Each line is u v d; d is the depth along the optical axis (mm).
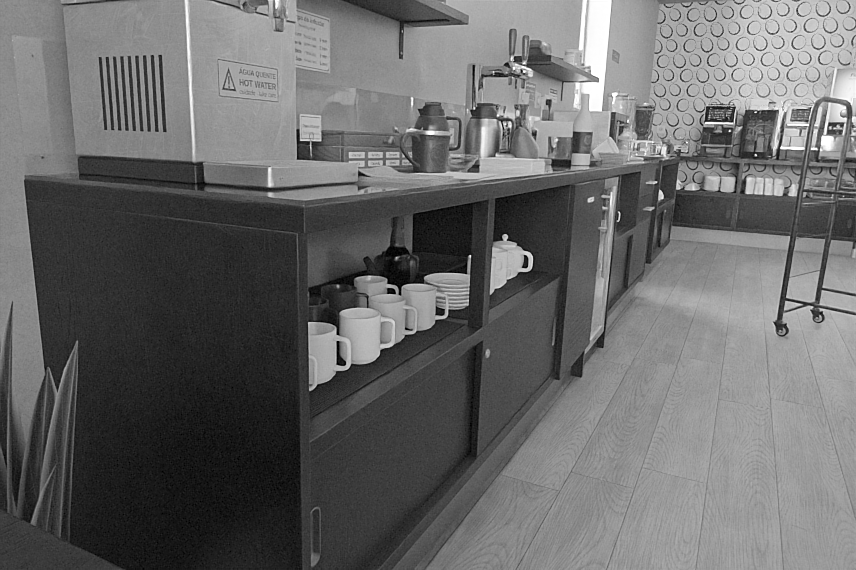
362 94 1977
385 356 1281
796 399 2534
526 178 1637
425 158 1529
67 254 1062
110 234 1002
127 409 1066
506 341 1704
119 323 1033
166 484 1056
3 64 1030
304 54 1696
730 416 2350
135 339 1022
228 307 914
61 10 1103
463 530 1607
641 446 2091
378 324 1225
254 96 1092
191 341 963
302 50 1686
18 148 1069
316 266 1877
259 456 942
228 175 977
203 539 1039
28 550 350
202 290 931
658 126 7192
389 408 1187
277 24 1019
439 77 2434
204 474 1007
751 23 6610
